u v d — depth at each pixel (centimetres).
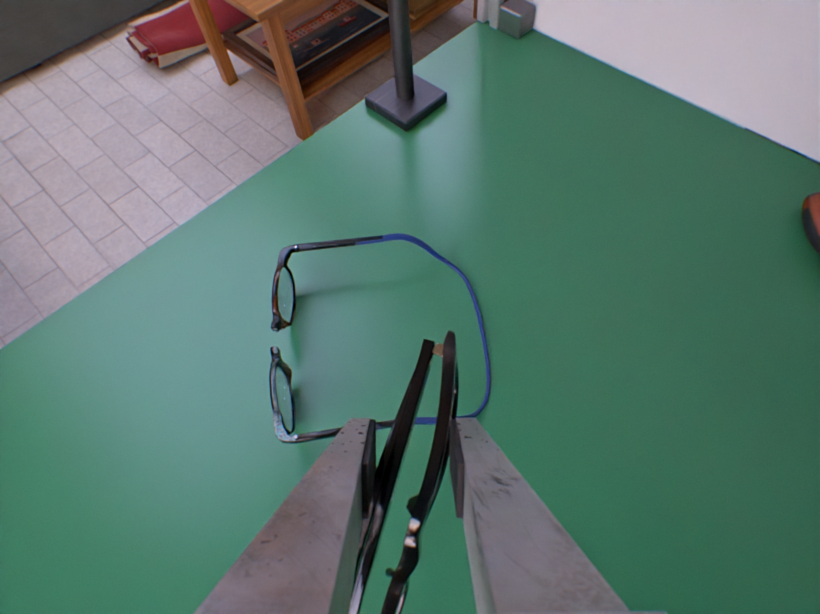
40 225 149.2
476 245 44.2
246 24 165.9
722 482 33.7
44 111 174.7
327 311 41.5
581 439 35.5
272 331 40.8
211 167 158.2
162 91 177.6
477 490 13.6
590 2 52.6
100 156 162.6
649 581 31.1
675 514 32.9
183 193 153.2
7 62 175.6
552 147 49.7
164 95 176.5
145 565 32.7
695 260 42.5
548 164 48.6
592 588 10.1
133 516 34.2
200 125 168.1
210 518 33.9
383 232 45.3
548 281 42.0
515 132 50.9
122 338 41.0
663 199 45.9
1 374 39.8
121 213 150.3
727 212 44.8
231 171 157.0
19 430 37.5
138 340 40.8
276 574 10.4
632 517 32.9
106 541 33.5
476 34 59.2
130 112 172.7
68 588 32.2
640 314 40.2
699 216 44.7
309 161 50.1
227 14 185.0
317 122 166.5
